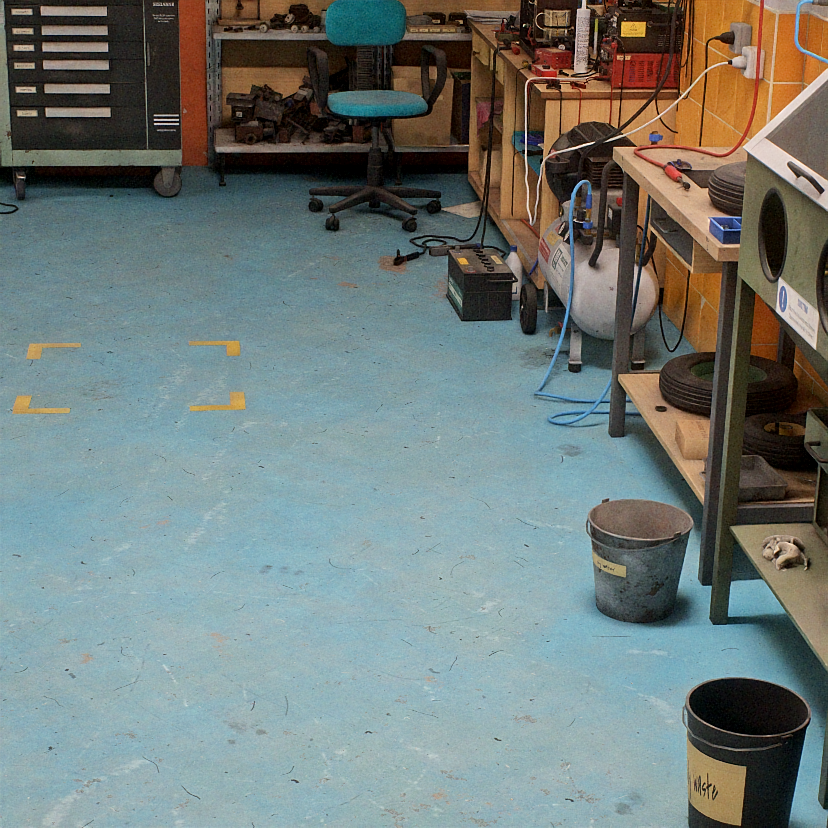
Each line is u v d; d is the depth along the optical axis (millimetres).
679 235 4749
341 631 4311
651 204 5032
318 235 7761
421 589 4534
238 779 3689
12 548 4713
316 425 5605
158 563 4645
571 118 6552
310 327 6541
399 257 7370
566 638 4301
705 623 4391
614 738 3873
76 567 4613
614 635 4321
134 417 5638
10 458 5298
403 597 4489
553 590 4544
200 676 4090
